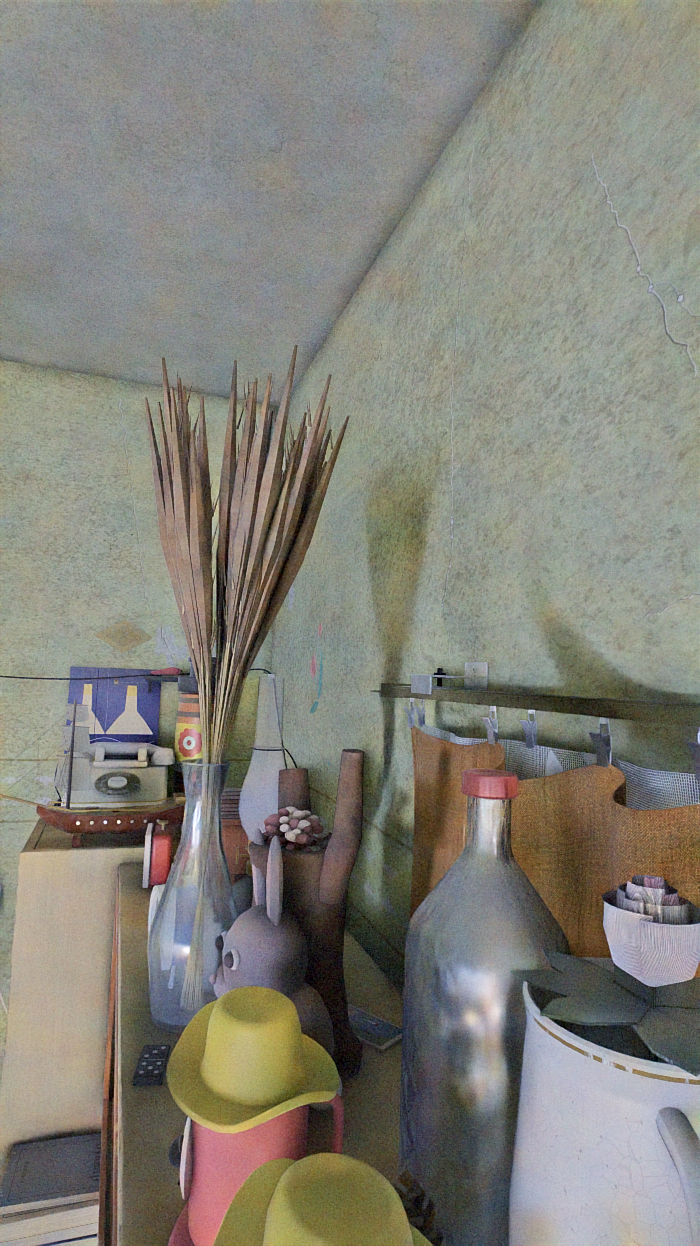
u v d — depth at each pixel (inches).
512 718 26.23
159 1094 20.47
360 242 43.73
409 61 30.79
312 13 28.74
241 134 35.34
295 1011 15.54
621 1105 10.23
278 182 38.68
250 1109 14.01
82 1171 39.33
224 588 25.78
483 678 28.11
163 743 64.95
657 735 19.16
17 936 42.48
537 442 25.81
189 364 62.06
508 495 27.55
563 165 25.33
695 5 19.55
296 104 33.35
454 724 30.69
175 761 60.80
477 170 32.02
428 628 33.94
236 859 32.64
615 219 22.31
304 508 27.27
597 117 23.57
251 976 19.45
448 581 32.17
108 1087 42.61
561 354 24.69
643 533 20.19
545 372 25.59
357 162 36.95
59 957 43.16
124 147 36.53
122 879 41.21
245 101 33.29
